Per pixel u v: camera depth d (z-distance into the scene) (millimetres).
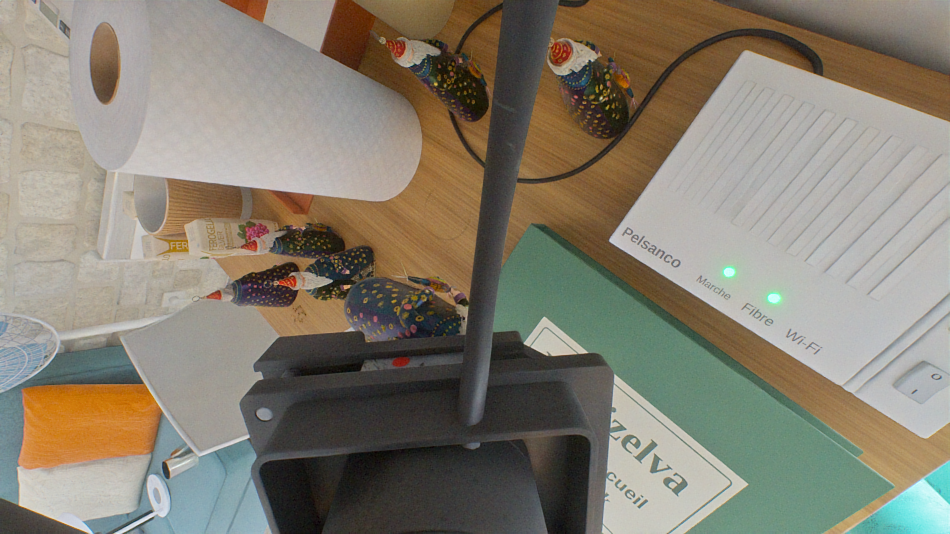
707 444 247
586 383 104
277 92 247
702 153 235
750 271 229
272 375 121
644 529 272
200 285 1775
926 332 195
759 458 233
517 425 88
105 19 211
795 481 225
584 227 311
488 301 90
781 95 215
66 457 1391
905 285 196
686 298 278
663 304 287
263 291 470
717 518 248
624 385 270
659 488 264
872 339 204
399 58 275
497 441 95
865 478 209
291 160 278
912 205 193
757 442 233
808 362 219
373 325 183
